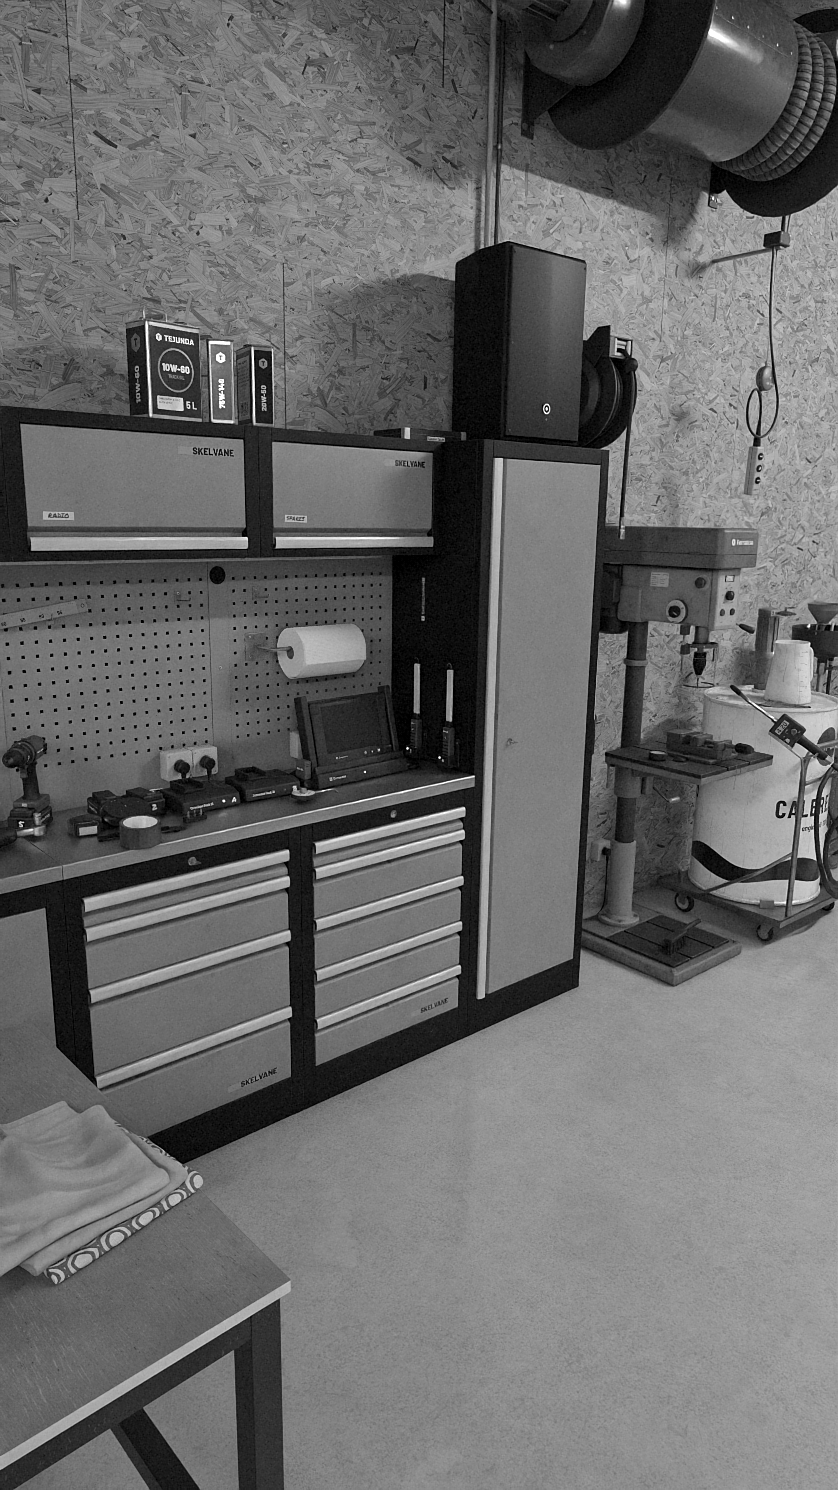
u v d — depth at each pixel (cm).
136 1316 122.0
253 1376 128.2
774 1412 199.5
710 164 411.2
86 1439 112.0
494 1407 199.6
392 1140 284.4
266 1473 133.2
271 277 290.4
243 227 281.8
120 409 268.4
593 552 337.6
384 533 302.5
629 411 344.7
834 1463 188.9
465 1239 245.9
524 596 319.3
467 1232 248.3
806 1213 257.1
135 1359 115.8
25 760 249.8
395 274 318.7
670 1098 307.3
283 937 279.1
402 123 309.9
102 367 263.1
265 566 303.3
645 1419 197.5
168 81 260.5
